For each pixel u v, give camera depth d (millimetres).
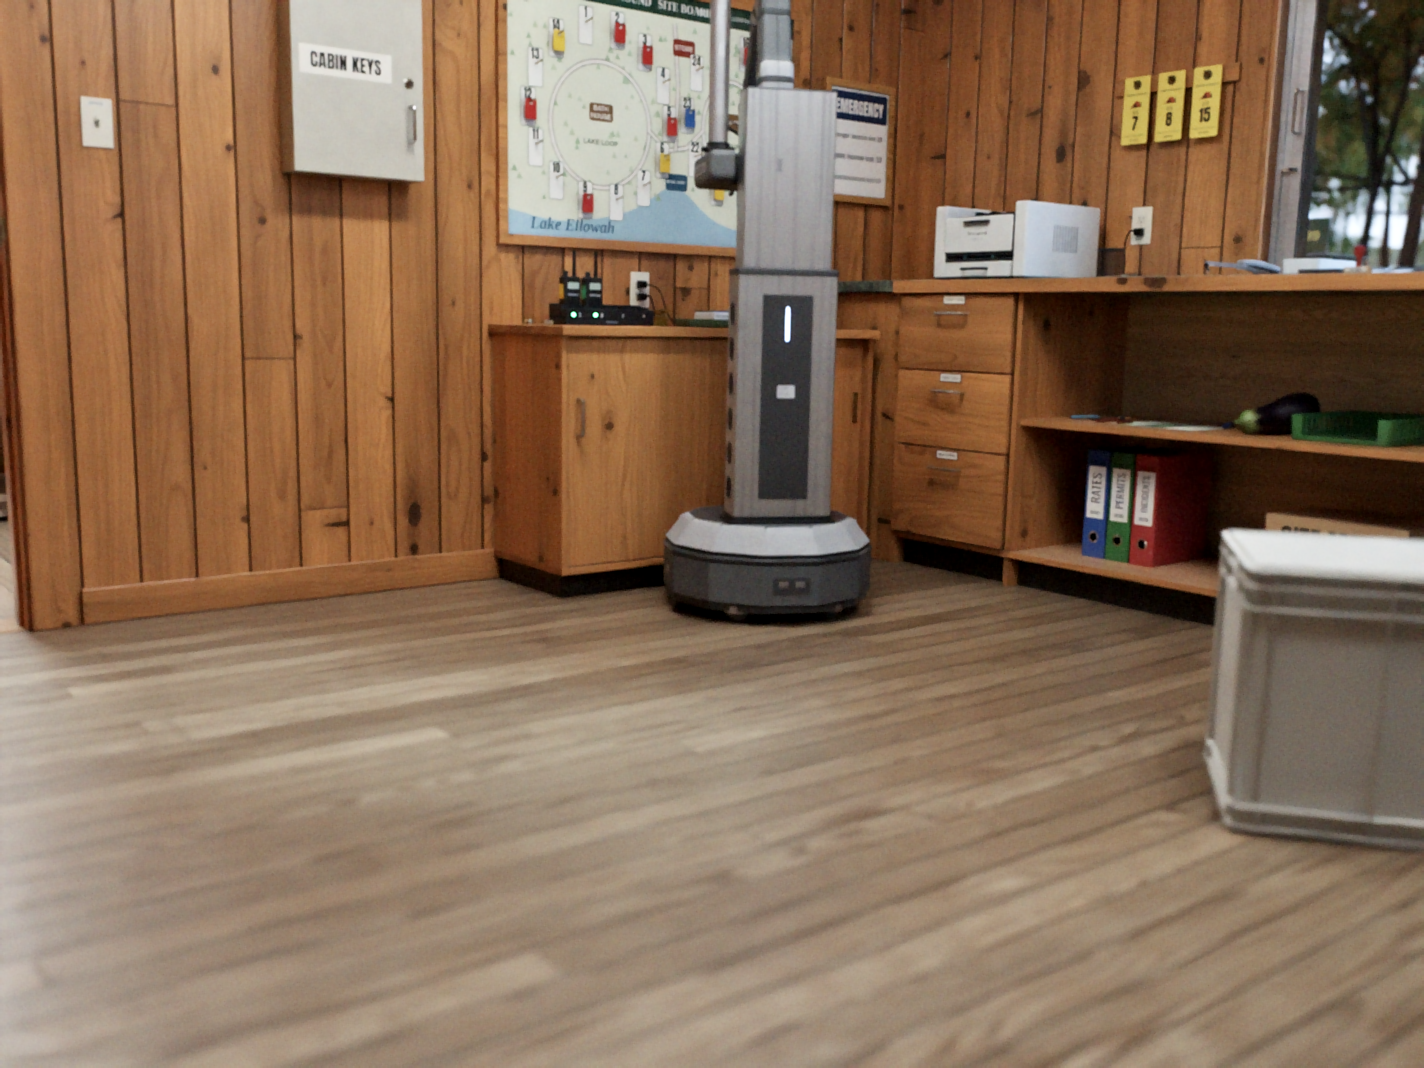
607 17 4011
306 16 3391
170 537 3453
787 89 3369
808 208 3429
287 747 2430
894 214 4868
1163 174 4120
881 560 4478
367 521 3780
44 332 3190
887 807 2187
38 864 1898
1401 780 2039
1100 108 4278
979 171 4686
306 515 3668
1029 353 3978
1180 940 1731
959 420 4136
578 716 2655
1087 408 4186
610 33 4025
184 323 3401
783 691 2864
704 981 1599
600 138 4054
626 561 3862
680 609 3657
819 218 3438
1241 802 2105
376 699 2745
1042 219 4059
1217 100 3926
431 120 3730
